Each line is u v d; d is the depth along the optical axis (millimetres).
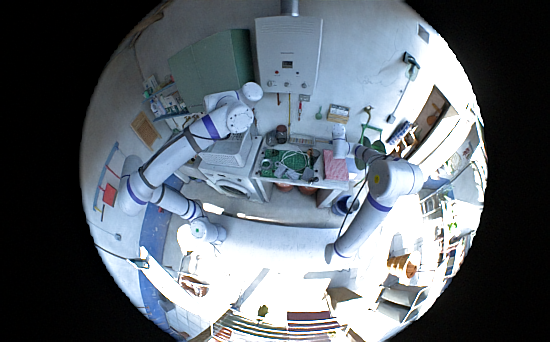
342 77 686
